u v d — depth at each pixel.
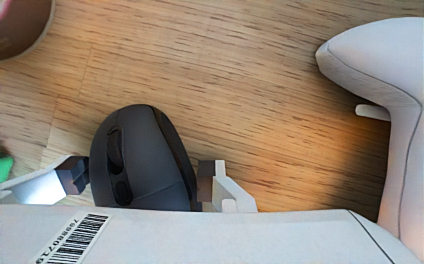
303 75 0.117
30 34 0.123
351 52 0.080
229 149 0.121
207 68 0.121
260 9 0.118
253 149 0.120
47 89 0.130
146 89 0.124
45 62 0.130
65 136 0.129
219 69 0.121
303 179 0.118
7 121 0.133
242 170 0.121
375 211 0.115
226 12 0.120
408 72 0.068
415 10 0.111
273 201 0.119
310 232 0.053
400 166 0.077
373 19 0.113
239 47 0.120
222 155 0.121
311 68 0.116
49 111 0.130
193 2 0.121
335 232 0.053
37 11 0.120
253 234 0.053
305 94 0.117
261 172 0.120
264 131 0.119
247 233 0.054
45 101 0.130
